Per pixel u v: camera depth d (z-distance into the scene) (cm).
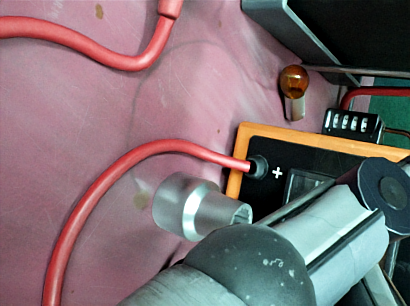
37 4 10.7
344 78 31.8
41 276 12.2
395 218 6.4
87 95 12.6
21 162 11.0
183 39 16.3
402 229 6.3
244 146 19.9
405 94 33.7
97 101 13.0
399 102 50.7
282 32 22.2
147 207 16.1
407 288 14.7
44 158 11.6
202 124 18.6
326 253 5.3
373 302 6.1
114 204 14.4
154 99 15.4
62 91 11.8
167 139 15.8
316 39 22.7
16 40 10.3
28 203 11.4
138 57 13.4
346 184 6.8
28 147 11.1
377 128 32.8
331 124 35.2
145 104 15.0
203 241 5.2
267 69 23.7
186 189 15.8
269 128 19.2
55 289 12.1
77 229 12.5
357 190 6.4
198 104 18.0
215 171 20.4
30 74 10.8
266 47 23.1
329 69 26.9
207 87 18.4
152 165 15.9
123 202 14.8
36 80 11.0
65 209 12.6
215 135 19.8
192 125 17.9
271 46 23.7
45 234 12.1
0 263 11.0
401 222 6.4
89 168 13.1
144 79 14.7
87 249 13.7
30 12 10.5
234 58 20.1
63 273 12.3
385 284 7.2
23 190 11.2
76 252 13.3
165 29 13.4
